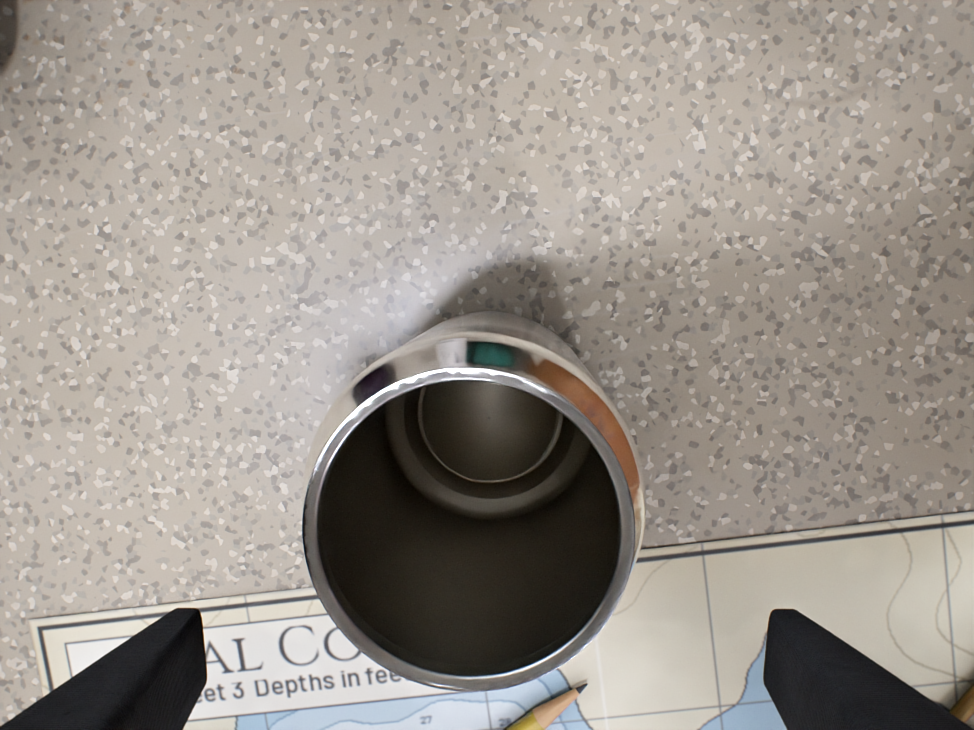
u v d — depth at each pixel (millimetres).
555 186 248
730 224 247
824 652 104
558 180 248
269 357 258
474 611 182
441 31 245
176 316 258
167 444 263
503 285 252
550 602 177
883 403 250
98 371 261
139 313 259
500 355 142
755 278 248
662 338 252
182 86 250
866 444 252
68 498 267
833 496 254
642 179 247
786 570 257
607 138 246
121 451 264
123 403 262
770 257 247
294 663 268
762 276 248
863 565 255
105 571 269
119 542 267
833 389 251
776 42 241
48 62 252
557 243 250
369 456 221
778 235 247
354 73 248
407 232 252
